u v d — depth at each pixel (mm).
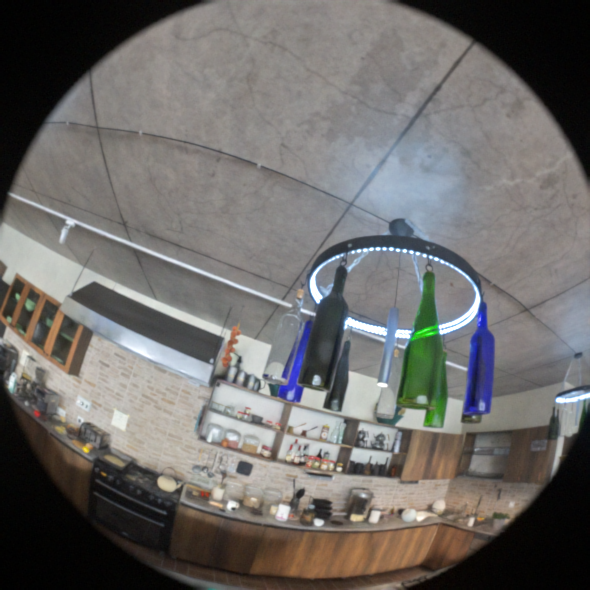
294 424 2998
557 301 1077
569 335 1297
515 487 2028
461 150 677
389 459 3136
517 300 1204
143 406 2563
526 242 871
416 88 553
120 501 1601
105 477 1653
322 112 722
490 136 582
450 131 635
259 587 1491
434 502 3041
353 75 578
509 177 672
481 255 1054
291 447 2680
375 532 2181
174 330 2309
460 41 357
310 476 2664
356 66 548
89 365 2483
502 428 2839
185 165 1049
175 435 2567
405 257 1247
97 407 2351
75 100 673
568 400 1493
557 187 583
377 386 3486
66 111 723
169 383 2759
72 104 691
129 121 830
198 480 2440
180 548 1599
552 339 1428
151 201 1331
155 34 463
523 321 1374
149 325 2185
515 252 948
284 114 757
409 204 963
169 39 493
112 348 2661
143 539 1489
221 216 1332
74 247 2302
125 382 2583
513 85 390
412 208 975
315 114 735
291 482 2734
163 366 2757
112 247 2017
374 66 532
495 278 1146
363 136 765
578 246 719
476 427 3343
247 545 1824
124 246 1935
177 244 1696
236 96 715
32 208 1708
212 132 870
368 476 2690
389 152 790
